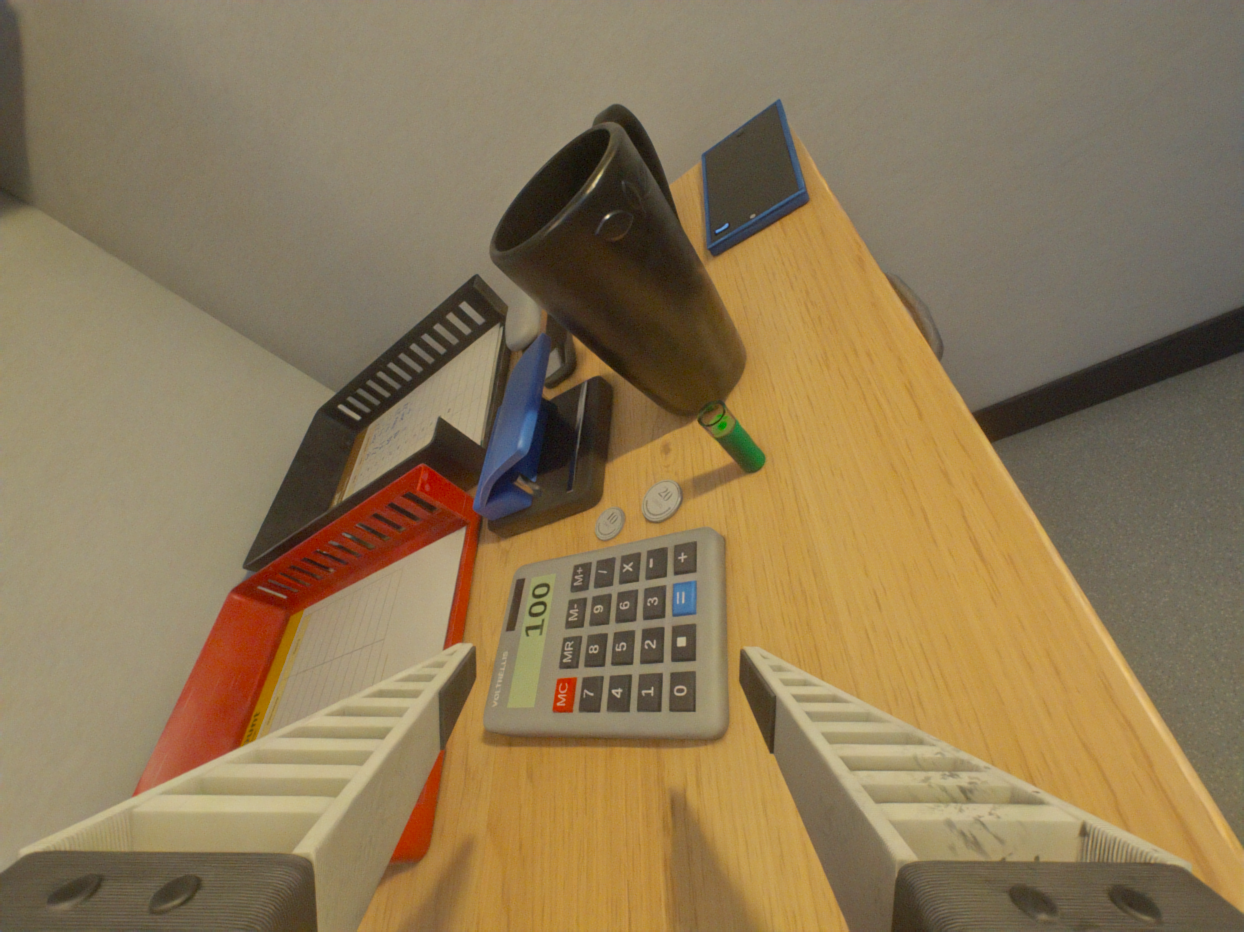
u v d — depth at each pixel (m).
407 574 0.454
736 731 0.219
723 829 0.204
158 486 0.571
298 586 0.551
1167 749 0.144
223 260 0.632
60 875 0.061
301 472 0.675
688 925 0.195
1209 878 0.130
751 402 0.307
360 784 0.079
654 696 0.233
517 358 0.549
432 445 0.417
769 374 0.309
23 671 0.441
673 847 0.212
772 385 0.303
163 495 0.571
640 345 0.274
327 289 0.664
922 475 0.224
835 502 0.243
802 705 0.106
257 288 0.662
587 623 0.280
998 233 0.617
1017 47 0.478
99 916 0.056
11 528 0.468
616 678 0.249
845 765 0.085
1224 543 0.671
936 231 0.614
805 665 0.215
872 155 0.549
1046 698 0.165
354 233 0.608
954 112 0.518
